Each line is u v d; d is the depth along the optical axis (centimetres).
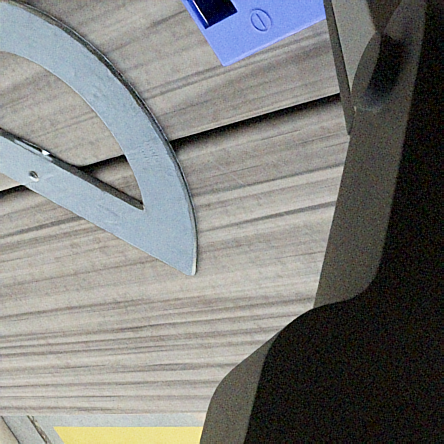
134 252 43.0
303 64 33.0
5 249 48.2
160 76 36.7
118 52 37.2
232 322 41.9
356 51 8.6
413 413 5.7
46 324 49.8
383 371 5.7
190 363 45.0
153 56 36.4
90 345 48.6
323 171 35.0
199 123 36.9
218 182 38.0
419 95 6.3
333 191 35.2
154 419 224.4
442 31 6.5
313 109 34.1
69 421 245.8
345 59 8.9
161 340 45.3
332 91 33.0
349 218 6.8
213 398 6.6
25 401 55.2
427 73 6.3
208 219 39.4
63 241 45.3
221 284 41.0
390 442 5.6
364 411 5.6
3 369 54.6
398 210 6.0
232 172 37.4
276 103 34.5
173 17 34.9
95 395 50.8
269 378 5.5
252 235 38.6
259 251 38.8
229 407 6.0
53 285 47.6
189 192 39.1
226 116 36.1
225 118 36.2
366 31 8.4
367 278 6.0
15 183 45.1
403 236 6.0
